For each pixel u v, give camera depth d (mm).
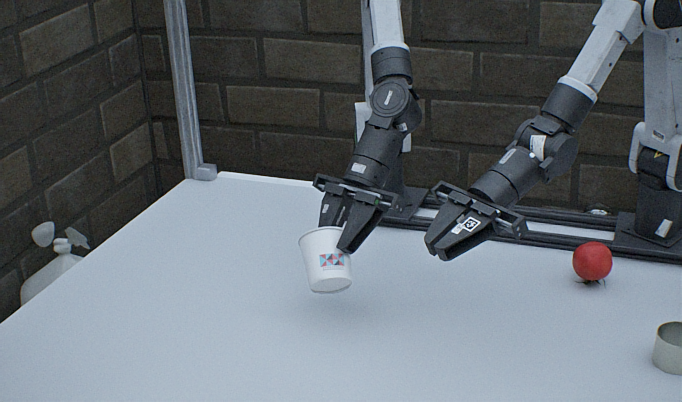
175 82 1653
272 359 1168
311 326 1237
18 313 1303
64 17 2492
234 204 1622
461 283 1322
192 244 1484
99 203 2781
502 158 1136
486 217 1089
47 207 2533
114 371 1157
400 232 1486
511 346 1165
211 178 1722
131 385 1127
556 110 1139
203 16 2747
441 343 1181
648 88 1265
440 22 2471
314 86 2711
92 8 2617
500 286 1308
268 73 2748
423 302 1279
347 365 1147
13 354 1202
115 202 2864
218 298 1319
